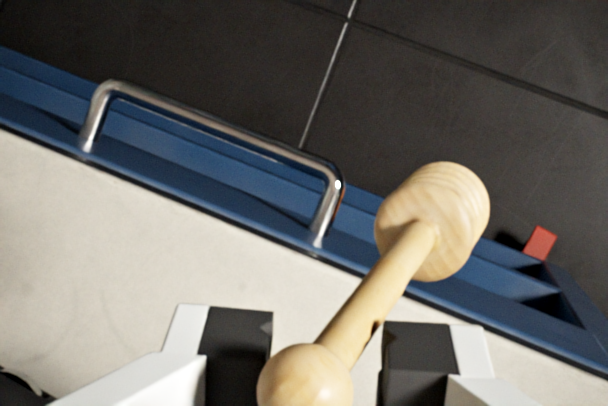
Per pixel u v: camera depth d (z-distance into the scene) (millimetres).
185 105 467
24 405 384
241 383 137
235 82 1272
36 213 402
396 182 1234
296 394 122
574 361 378
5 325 406
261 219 428
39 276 402
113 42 1303
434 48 1222
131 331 395
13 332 405
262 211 459
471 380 133
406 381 135
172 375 129
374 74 1237
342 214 803
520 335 393
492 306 437
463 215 197
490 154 1211
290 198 811
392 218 201
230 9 1272
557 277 907
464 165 1218
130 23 1298
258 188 816
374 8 1236
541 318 464
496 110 1209
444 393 136
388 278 164
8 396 385
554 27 1194
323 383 122
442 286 439
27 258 403
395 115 1233
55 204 400
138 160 472
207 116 464
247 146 461
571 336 439
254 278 385
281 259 383
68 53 1316
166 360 133
